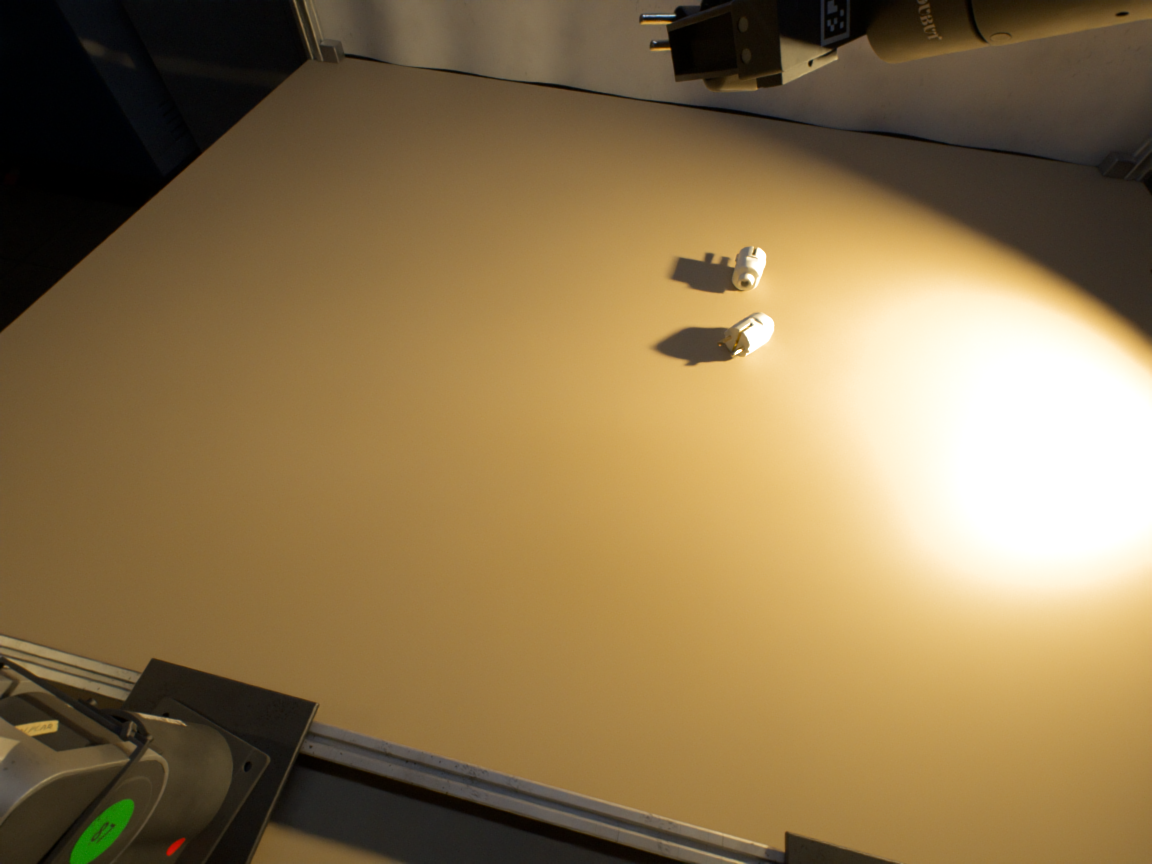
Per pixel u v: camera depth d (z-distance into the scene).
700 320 0.642
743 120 0.908
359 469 0.516
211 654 0.421
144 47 1.548
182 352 0.589
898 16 0.202
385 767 0.366
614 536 0.486
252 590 0.449
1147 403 0.593
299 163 0.796
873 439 0.555
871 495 0.518
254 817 0.344
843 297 0.672
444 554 0.472
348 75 0.951
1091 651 0.444
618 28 0.863
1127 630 0.454
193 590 0.448
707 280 0.682
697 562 0.475
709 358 0.609
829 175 0.824
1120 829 0.377
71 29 1.365
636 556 0.477
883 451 0.547
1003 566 0.483
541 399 0.569
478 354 0.601
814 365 0.608
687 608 0.453
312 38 0.946
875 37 0.214
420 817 0.368
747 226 0.746
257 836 0.339
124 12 1.475
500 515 0.494
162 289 0.642
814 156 0.852
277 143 0.823
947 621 0.454
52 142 1.650
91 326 0.606
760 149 0.859
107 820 0.241
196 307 0.627
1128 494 0.528
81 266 0.659
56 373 0.568
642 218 0.749
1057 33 0.183
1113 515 0.515
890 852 0.366
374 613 0.442
